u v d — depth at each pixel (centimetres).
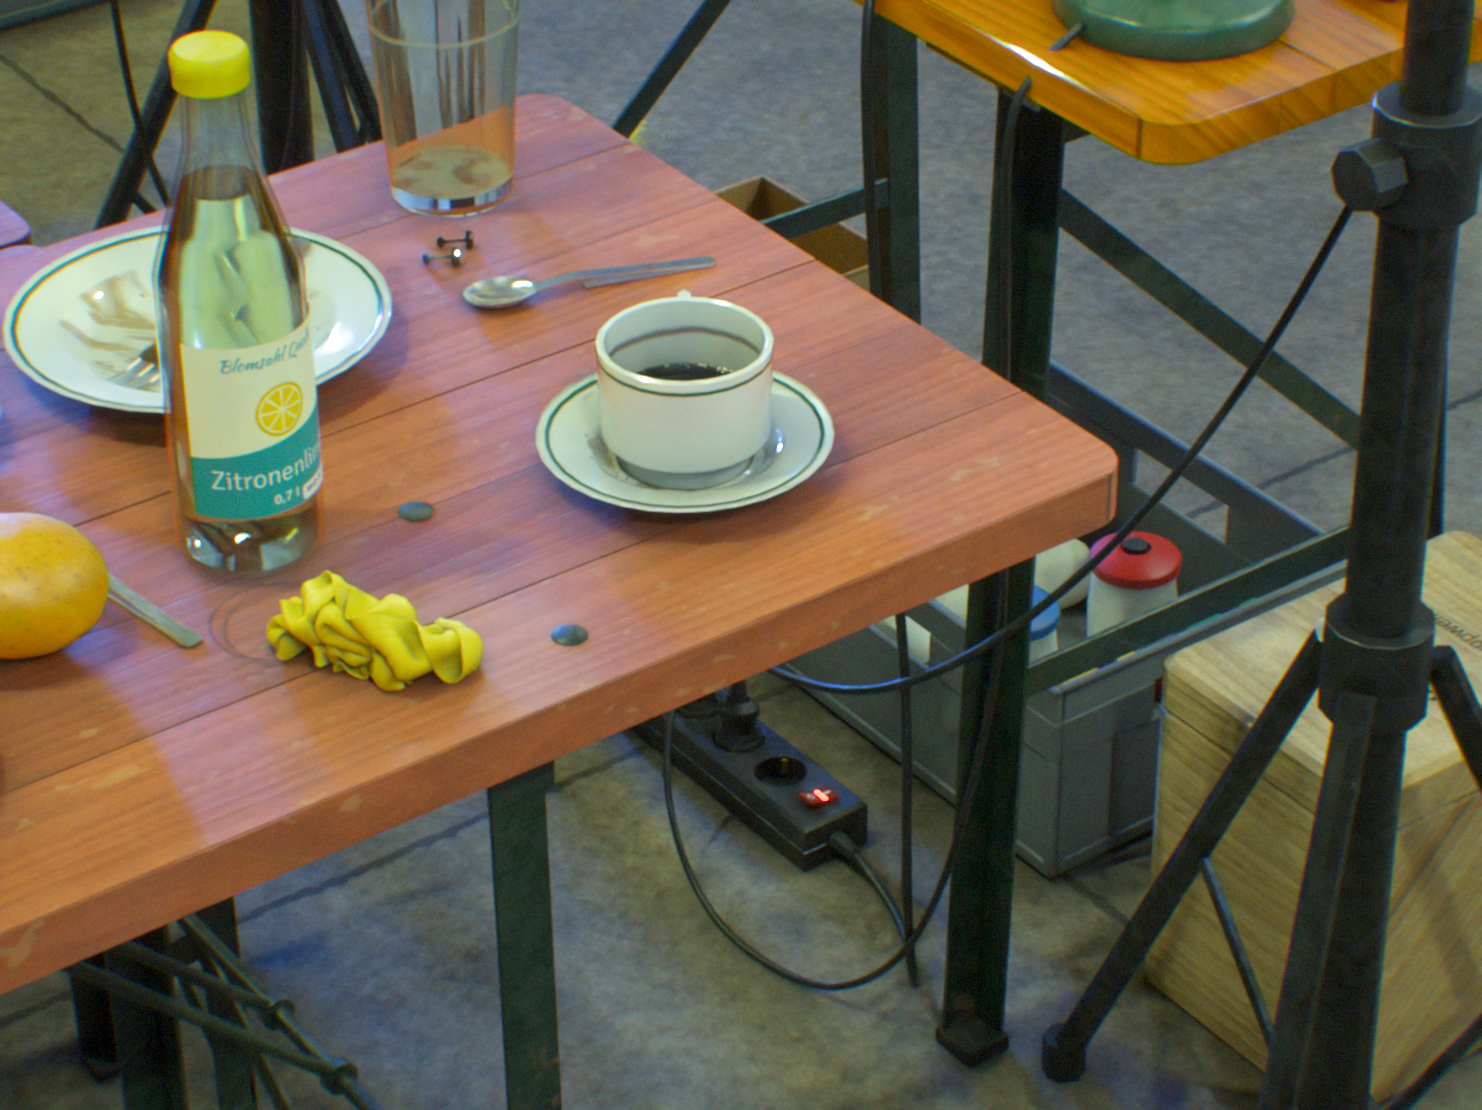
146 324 189.7
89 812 156.3
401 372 186.4
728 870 279.3
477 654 164.0
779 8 405.2
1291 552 263.2
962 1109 257.0
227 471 167.1
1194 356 342.4
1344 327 346.7
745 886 277.7
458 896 276.9
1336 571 281.7
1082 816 276.5
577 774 289.4
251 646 166.4
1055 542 177.7
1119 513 306.1
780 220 305.4
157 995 185.7
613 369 173.4
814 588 170.0
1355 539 212.8
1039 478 177.7
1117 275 355.2
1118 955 248.2
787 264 195.4
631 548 172.9
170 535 174.0
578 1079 259.9
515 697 163.0
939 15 221.8
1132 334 345.8
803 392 181.2
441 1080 259.9
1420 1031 256.0
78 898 151.5
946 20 221.4
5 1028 264.8
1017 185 233.2
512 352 188.0
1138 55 215.4
